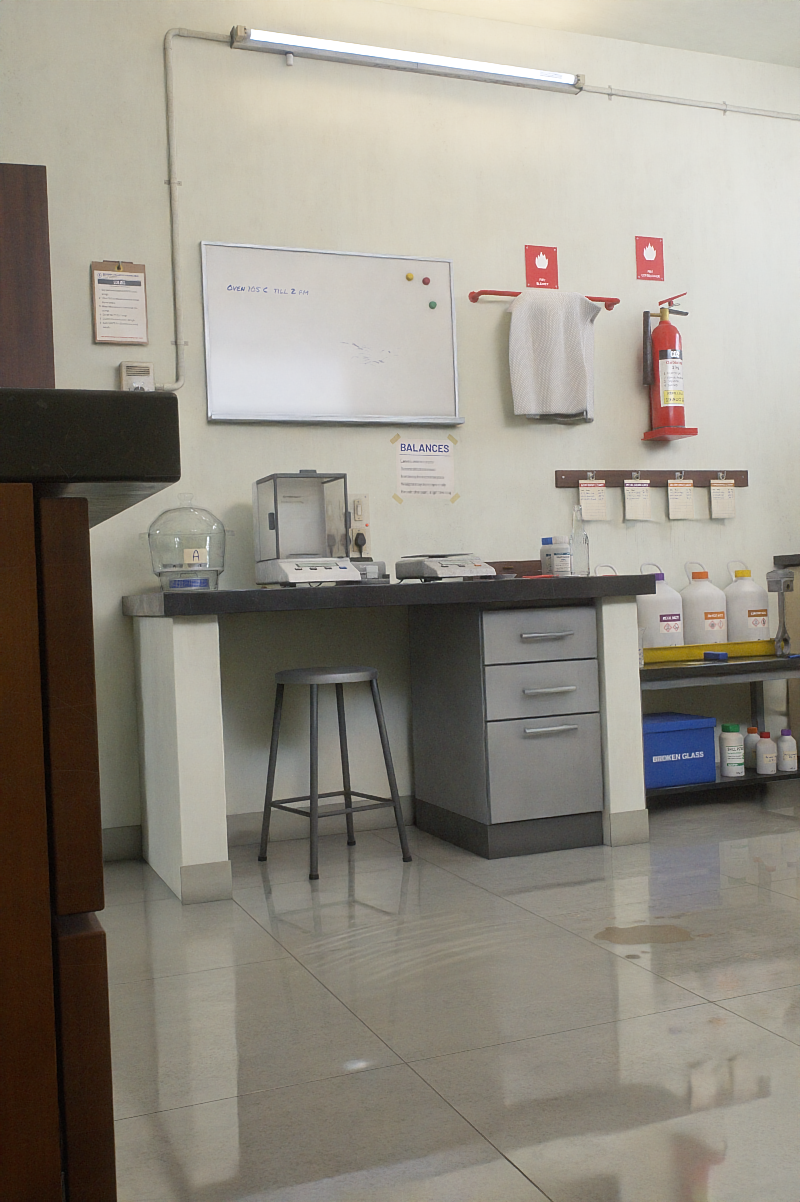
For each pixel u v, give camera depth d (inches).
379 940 103.44
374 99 154.22
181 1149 65.34
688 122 172.30
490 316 160.01
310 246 150.71
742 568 174.76
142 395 17.49
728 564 169.17
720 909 108.82
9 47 137.49
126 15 142.52
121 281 141.01
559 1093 70.59
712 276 173.49
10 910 16.70
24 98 138.03
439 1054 77.31
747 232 175.92
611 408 166.83
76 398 17.13
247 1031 82.86
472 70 157.85
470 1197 58.88
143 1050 80.11
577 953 97.47
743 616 165.49
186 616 118.91
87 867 17.22
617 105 167.88
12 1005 16.69
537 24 162.65
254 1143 65.71
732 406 174.49
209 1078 74.94
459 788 139.38
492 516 159.72
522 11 158.83
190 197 145.10
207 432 145.48
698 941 99.38
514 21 161.53
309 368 149.95
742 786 173.50
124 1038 82.48
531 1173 61.05
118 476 17.34
